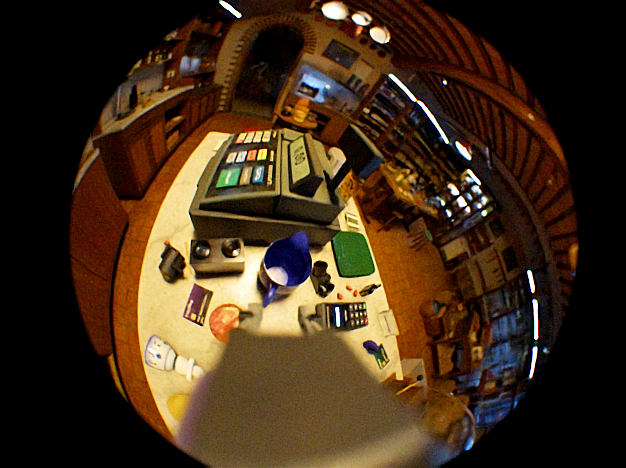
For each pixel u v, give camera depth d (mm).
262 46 2428
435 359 1606
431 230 3736
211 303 247
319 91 2126
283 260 364
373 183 3403
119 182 404
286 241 291
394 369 356
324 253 468
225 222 267
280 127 1439
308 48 1305
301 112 1296
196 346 181
